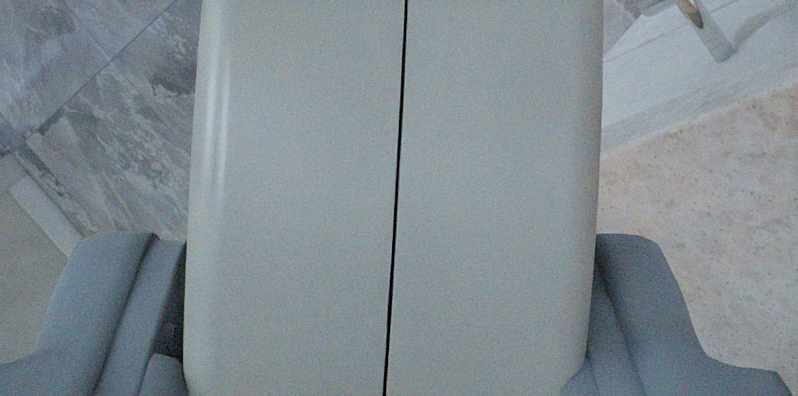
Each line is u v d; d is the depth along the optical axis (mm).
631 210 436
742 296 430
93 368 82
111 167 2630
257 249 81
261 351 82
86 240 102
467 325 83
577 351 84
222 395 83
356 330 82
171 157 2440
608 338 88
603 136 445
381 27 82
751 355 447
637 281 95
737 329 443
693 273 438
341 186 81
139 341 86
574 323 83
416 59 82
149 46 2225
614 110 544
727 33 527
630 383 82
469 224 82
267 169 81
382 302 82
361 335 82
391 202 81
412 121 82
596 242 101
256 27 82
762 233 405
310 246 81
